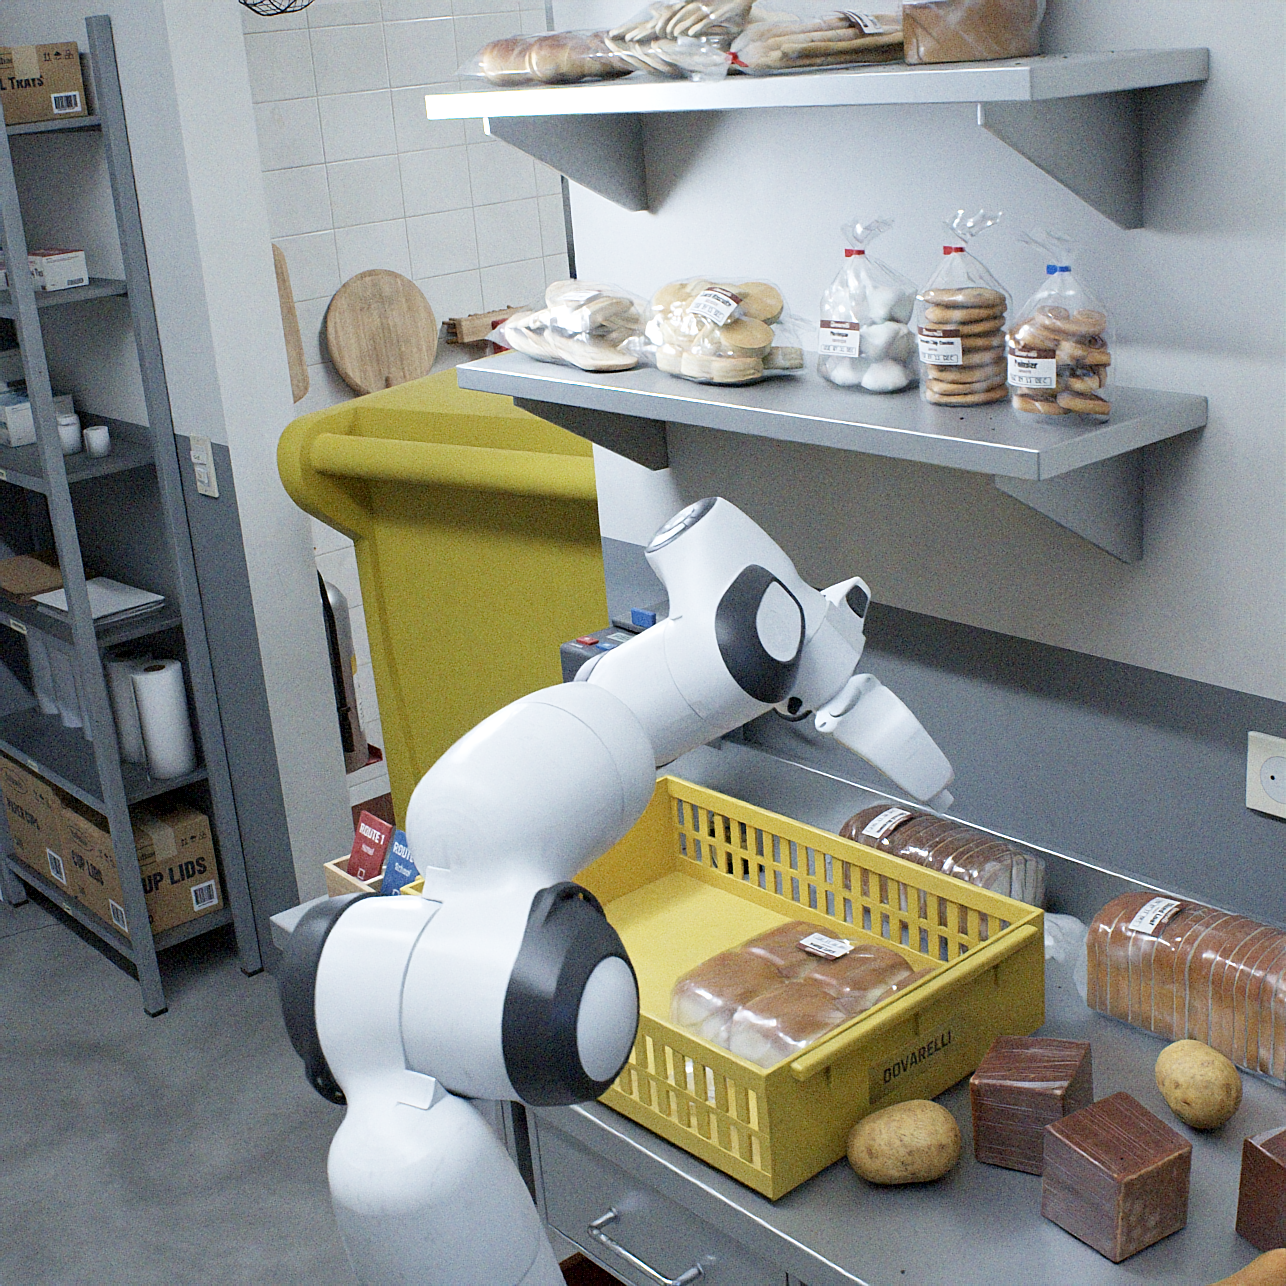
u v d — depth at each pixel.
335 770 3.757
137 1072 3.638
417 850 1.059
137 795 3.761
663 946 2.085
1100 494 1.827
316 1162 3.293
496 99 2.093
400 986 1.005
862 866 2.001
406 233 4.367
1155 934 1.801
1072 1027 1.872
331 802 3.765
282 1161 3.304
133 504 3.879
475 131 4.436
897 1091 1.716
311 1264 3.011
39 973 4.077
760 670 1.304
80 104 3.471
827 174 2.096
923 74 1.609
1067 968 1.986
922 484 2.113
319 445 3.111
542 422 2.943
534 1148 1.923
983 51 1.712
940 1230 1.578
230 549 3.570
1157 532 1.876
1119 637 1.950
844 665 1.414
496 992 0.984
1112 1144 1.523
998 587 2.065
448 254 4.456
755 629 1.304
